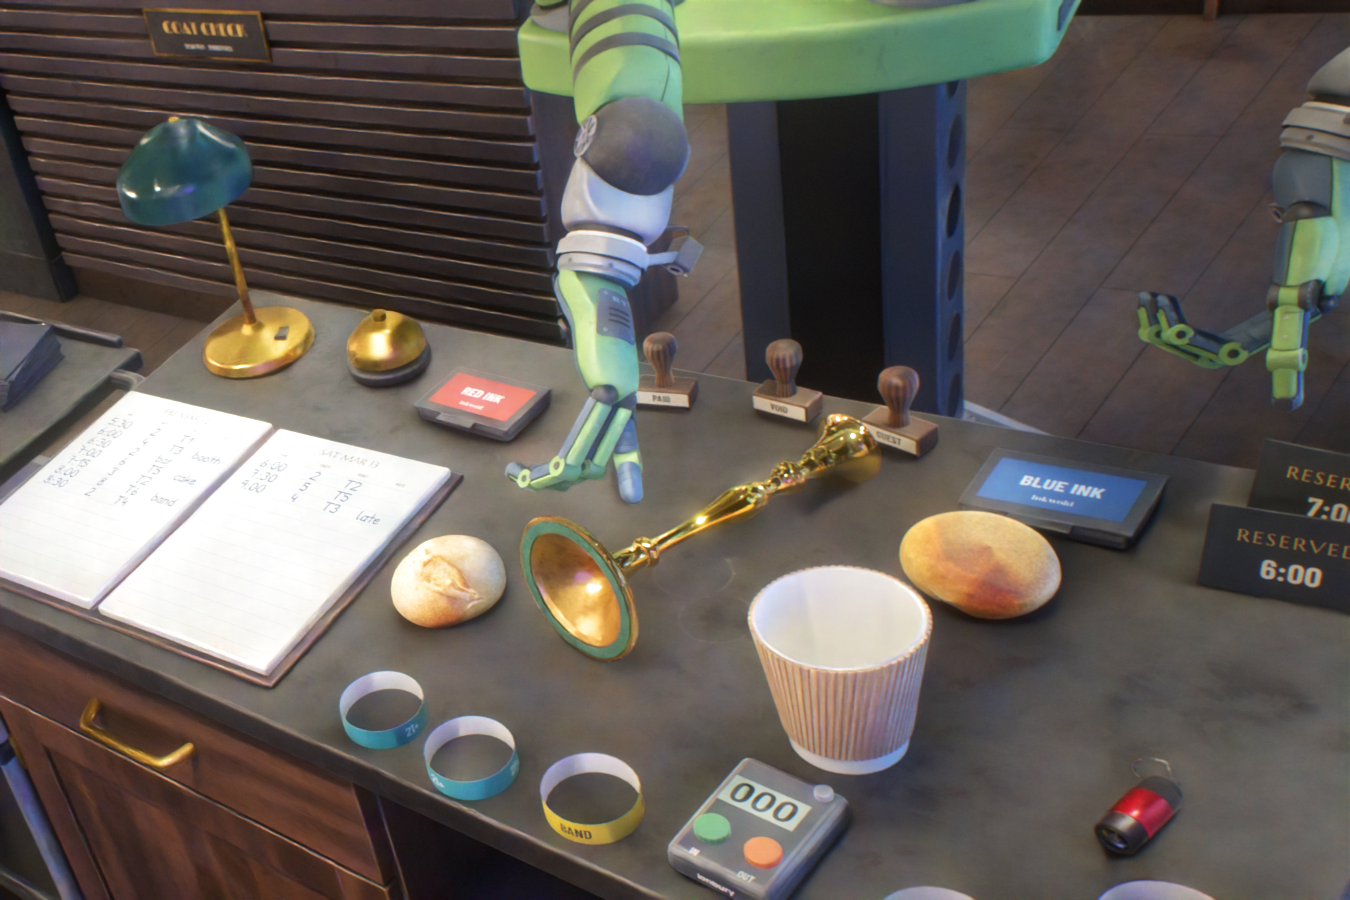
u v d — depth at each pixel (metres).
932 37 1.662
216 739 1.421
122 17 3.290
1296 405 1.162
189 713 1.427
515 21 2.666
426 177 2.977
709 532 1.345
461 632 1.333
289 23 2.986
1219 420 2.588
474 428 1.539
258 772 1.403
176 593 1.457
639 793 1.131
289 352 1.734
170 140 1.536
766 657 1.087
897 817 1.085
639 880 1.098
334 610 1.392
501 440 1.521
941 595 1.187
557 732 1.219
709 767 1.156
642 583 1.319
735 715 1.186
